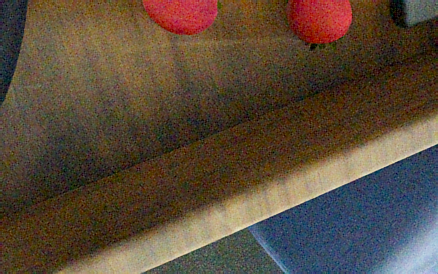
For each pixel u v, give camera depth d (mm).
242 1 204
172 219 171
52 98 193
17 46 174
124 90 201
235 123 221
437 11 220
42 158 199
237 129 215
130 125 206
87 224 180
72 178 206
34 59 186
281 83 222
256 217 179
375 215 647
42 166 201
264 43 213
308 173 180
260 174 181
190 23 177
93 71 194
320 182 183
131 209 182
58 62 189
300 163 181
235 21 206
